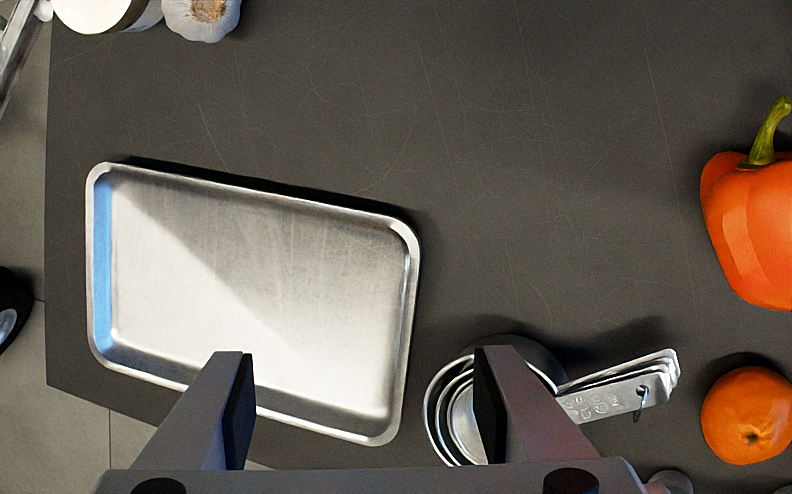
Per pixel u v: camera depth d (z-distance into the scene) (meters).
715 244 0.419
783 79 0.441
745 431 0.444
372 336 0.554
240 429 0.156
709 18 0.445
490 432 0.157
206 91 0.550
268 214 0.554
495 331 0.531
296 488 0.089
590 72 0.473
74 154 0.597
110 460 1.750
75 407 1.742
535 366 0.477
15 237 1.676
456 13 0.488
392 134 0.519
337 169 0.536
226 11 0.499
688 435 0.509
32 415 1.795
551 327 0.519
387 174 0.526
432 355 0.548
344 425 0.563
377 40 0.507
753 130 0.453
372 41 0.508
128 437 1.714
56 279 0.632
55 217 0.617
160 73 0.558
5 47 1.227
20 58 1.262
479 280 0.526
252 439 0.611
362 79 0.516
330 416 0.571
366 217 0.514
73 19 0.509
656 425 0.514
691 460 0.512
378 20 0.503
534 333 0.523
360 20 0.506
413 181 0.522
